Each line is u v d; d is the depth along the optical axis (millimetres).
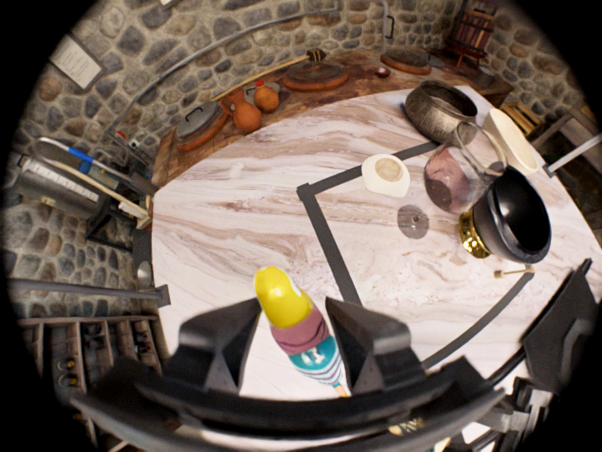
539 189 281
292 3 615
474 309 249
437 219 331
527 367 153
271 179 427
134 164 915
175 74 761
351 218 364
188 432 740
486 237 208
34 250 404
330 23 809
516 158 261
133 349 750
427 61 880
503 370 166
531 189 172
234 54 850
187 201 458
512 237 157
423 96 318
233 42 761
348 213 368
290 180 417
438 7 646
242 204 417
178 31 524
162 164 891
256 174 440
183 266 390
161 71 687
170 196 483
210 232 407
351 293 316
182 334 54
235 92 606
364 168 385
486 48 748
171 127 1059
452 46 737
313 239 362
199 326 58
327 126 461
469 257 289
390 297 300
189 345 53
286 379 272
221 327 63
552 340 138
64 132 504
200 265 383
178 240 419
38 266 410
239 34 691
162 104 902
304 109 798
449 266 294
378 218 355
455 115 281
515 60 588
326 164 417
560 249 211
